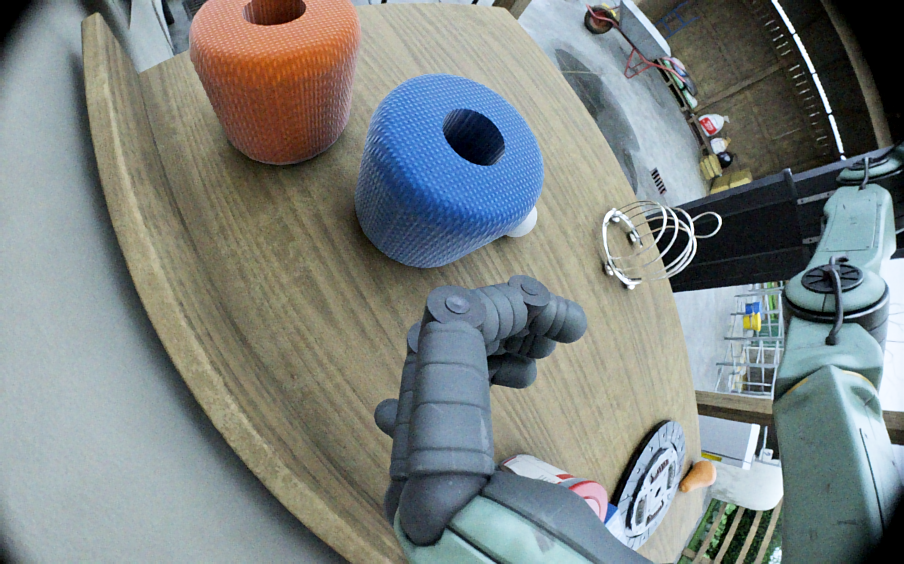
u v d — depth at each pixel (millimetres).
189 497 78
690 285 581
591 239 321
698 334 2279
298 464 130
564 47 1849
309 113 145
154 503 60
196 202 170
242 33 89
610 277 330
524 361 127
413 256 190
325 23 105
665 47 1915
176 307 104
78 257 74
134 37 219
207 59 86
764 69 1835
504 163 137
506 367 126
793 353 108
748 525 2067
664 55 1785
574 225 310
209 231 174
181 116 161
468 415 56
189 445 100
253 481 132
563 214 305
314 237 205
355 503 161
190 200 168
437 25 267
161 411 95
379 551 130
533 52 330
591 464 301
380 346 218
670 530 422
